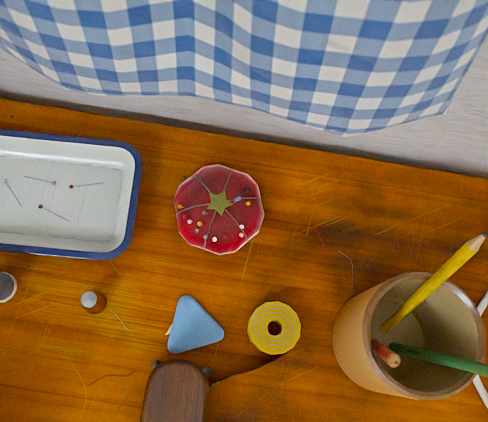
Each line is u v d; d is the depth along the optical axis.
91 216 0.443
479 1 0.209
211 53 0.270
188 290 0.434
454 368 0.360
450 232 0.459
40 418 0.403
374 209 0.461
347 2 0.201
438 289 0.363
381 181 0.468
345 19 0.211
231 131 0.496
